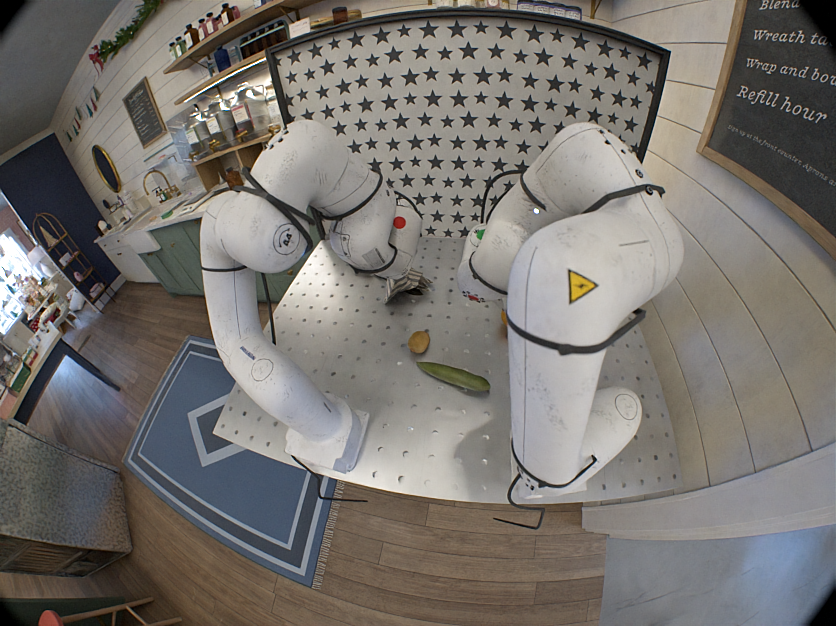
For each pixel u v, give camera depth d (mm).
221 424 515
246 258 199
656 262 121
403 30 414
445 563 788
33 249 1762
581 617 515
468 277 333
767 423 202
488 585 703
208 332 1734
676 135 452
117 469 913
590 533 763
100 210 1984
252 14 596
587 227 122
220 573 697
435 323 671
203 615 520
